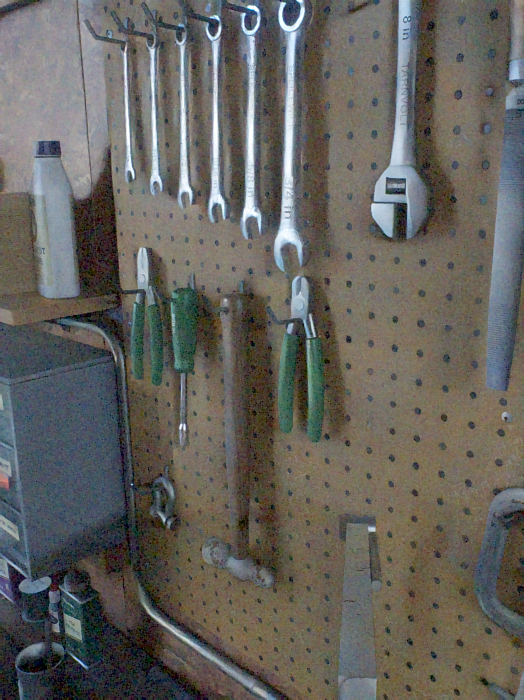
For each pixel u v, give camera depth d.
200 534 0.881
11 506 0.945
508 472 0.561
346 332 0.652
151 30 0.765
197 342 0.812
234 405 0.744
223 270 0.756
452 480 0.600
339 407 0.675
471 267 0.550
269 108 0.666
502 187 0.494
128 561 1.051
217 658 0.921
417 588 0.650
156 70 0.759
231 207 0.729
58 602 1.120
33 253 0.970
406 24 0.538
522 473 0.552
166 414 0.884
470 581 0.606
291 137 0.631
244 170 0.705
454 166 0.543
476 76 0.518
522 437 0.546
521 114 0.477
